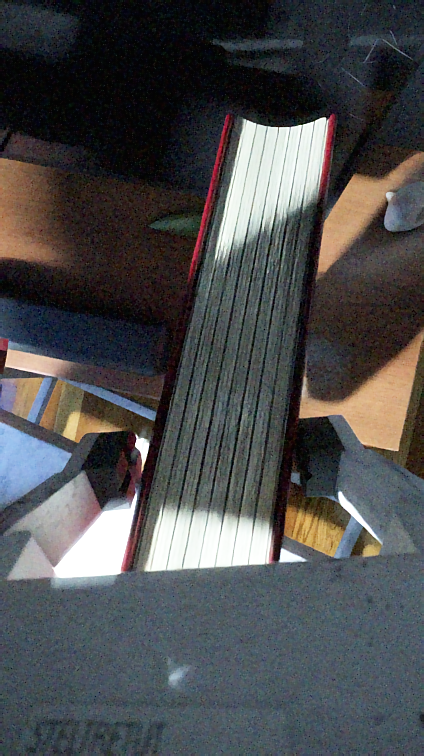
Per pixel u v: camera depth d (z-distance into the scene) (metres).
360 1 0.140
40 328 0.371
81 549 0.395
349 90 0.182
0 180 0.433
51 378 0.837
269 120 0.215
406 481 0.064
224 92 0.201
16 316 0.372
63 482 0.072
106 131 0.261
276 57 0.172
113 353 0.368
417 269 0.413
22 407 1.048
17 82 0.229
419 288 0.413
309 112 0.202
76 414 1.042
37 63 0.209
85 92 0.225
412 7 0.139
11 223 0.433
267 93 0.195
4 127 0.285
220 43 0.171
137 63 0.194
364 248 0.416
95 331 0.368
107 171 0.321
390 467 0.068
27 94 0.239
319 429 0.083
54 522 0.070
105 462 0.078
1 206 0.433
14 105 0.254
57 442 0.409
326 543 1.013
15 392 1.049
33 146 0.305
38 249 0.432
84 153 0.298
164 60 0.188
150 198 0.426
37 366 0.432
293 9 0.149
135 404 0.828
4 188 0.433
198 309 0.093
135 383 0.427
